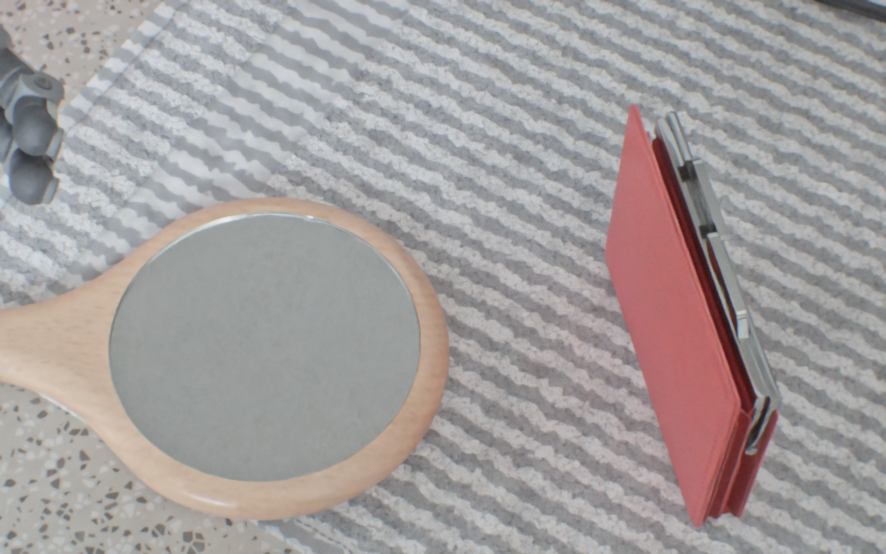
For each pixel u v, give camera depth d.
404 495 0.596
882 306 0.635
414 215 0.651
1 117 0.496
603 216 0.653
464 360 0.622
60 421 0.612
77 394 0.598
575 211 0.653
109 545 0.590
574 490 0.598
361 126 0.671
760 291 0.638
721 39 0.694
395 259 0.625
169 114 0.672
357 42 0.691
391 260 0.625
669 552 0.587
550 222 0.651
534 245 0.646
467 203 0.654
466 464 0.602
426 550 0.586
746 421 0.535
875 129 0.674
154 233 0.646
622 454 0.605
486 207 0.654
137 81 0.680
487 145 0.667
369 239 0.629
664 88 0.682
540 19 0.698
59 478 0.602
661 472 0.602
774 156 0.667
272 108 0.674
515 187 0.658
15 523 0.593
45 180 0.482
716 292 0.546
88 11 0.701
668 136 0.573
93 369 0.602
